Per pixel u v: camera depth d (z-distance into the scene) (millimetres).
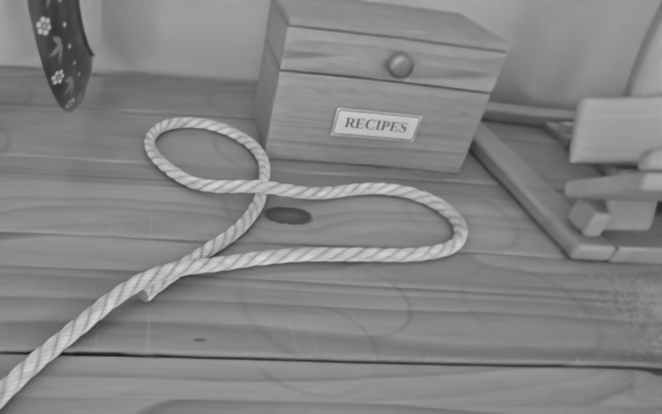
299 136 382
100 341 239
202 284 276
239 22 495
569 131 479
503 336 265
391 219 342
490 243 331
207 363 234
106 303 243
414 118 373
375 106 368
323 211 343
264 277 285
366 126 377
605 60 531
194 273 273
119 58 512
